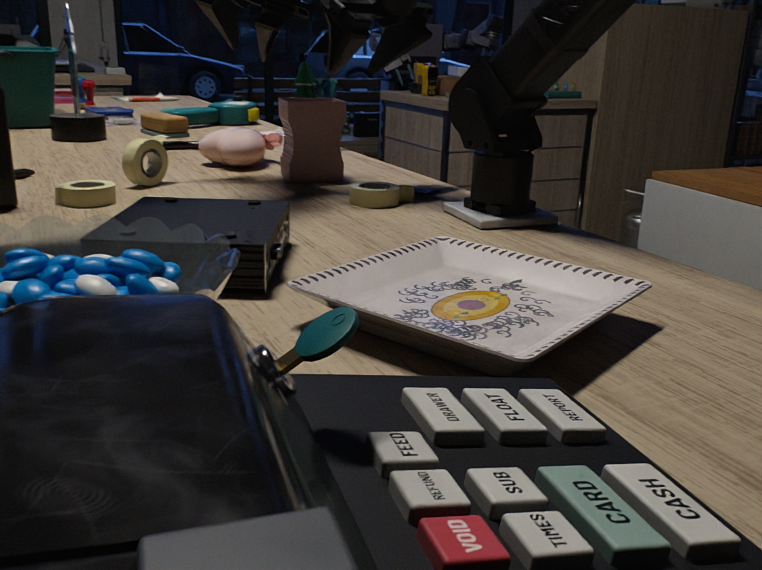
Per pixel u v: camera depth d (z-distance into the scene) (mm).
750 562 220
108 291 338
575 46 657
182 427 167
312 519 129
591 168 3410
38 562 124
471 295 490
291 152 910
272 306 494
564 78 3510
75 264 370
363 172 1007
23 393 176
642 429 348
